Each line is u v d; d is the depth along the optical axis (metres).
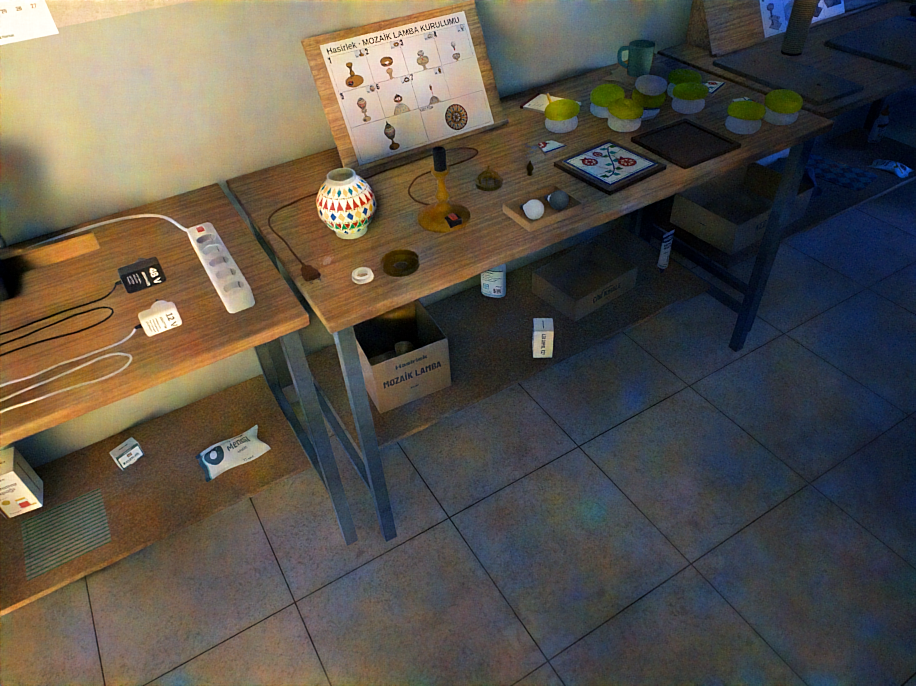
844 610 1.659
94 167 1.540
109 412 1.937
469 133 1.812
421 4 1.726
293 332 1.331
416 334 2.168
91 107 1.468
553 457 2.058
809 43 2.211
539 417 2.183
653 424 2.135
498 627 1.673
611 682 1.562
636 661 1.595
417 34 1.723
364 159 1.712
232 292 1.311
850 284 2.606
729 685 1.544
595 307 2.258
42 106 1.419
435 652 1.636
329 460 1.614
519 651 1.627
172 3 1.435
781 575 1.735
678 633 1.638
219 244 1.410
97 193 1.576
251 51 1.574
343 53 1.649
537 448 2.088
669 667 1.580
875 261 2.707
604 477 1.993
